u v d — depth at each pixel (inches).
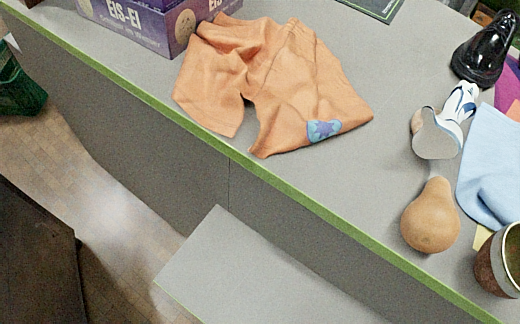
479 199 13.83
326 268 19.42
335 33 20.87
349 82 18.08
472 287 11.64
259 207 18.91
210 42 18.76
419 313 15.48
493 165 14.70
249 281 20.97
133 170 36.88
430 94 18.07
